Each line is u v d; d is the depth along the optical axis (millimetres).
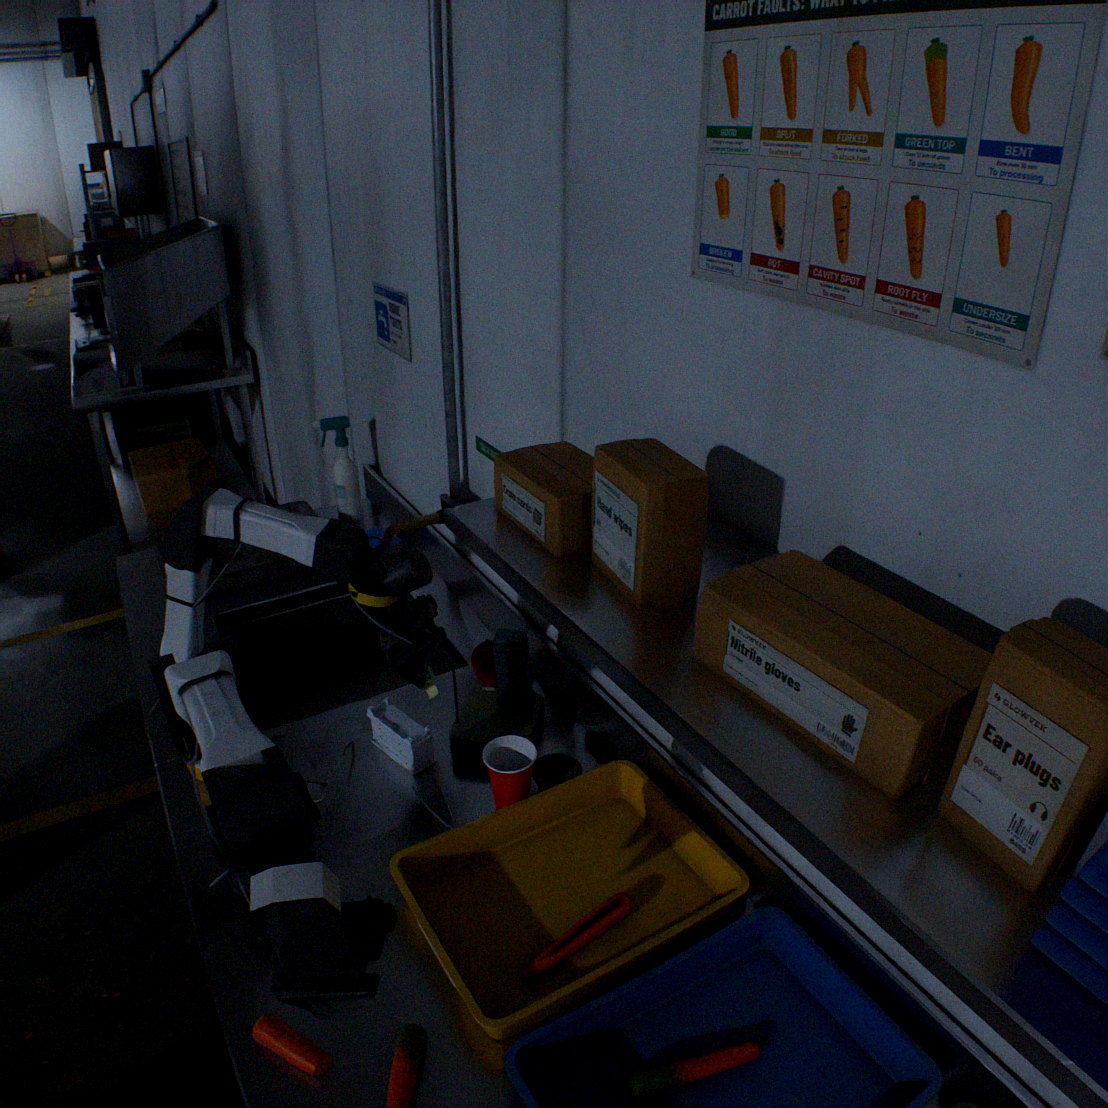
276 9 1967
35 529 4001
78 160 13262
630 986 886
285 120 2121
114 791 2377
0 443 5218
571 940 977
